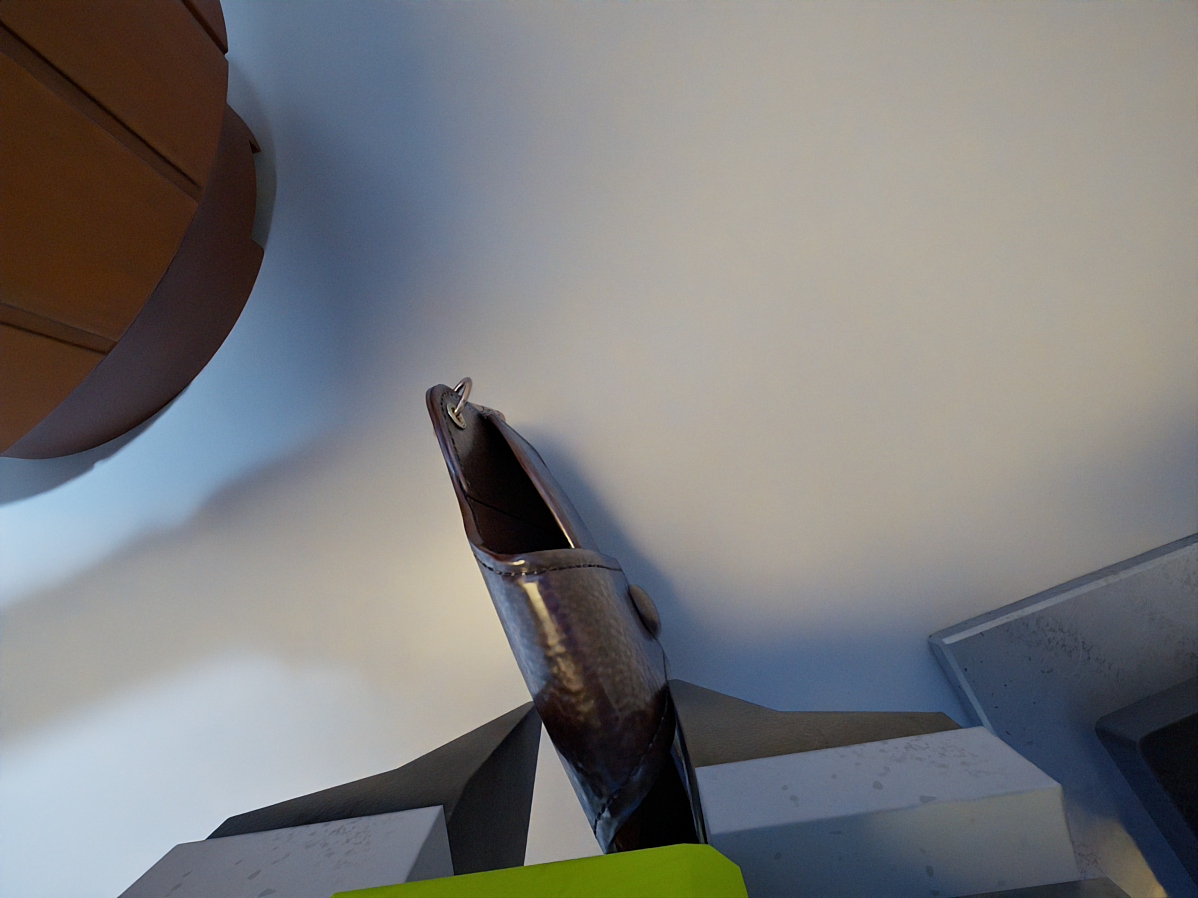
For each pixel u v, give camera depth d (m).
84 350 0.177
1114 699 0.155
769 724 0.076
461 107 0.265
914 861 0.051
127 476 0.252
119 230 0.168
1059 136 0.207
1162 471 0.176
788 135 0.229
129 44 0.161
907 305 0.203
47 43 0.139
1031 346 0.192
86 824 0.217
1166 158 0.198
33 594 0.247
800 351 0.207
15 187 0.141
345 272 0.256
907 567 0.183
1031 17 0.220
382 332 0.244
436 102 0.269
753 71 0.239
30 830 0.221
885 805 0.052
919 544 0.184
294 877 0.056
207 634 0.226
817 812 0.053
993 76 0.218
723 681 0.186
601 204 0.238
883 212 0.213
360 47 0.288
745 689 0.184
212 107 0.193
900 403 0.196
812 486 0.195
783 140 0.229
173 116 0.177
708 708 0.091
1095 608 0.161
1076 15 0.217
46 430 0.222
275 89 0.293
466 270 0.243
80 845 0.216
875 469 0.192
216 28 0.202
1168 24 0.209
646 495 0.205
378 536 0.222
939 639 0.169
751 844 0.052
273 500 0.235
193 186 0.191
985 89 0.217
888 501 0.189
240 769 0.210
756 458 0.201
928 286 0.203
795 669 0.183
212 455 0.246
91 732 0.226
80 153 0.152
